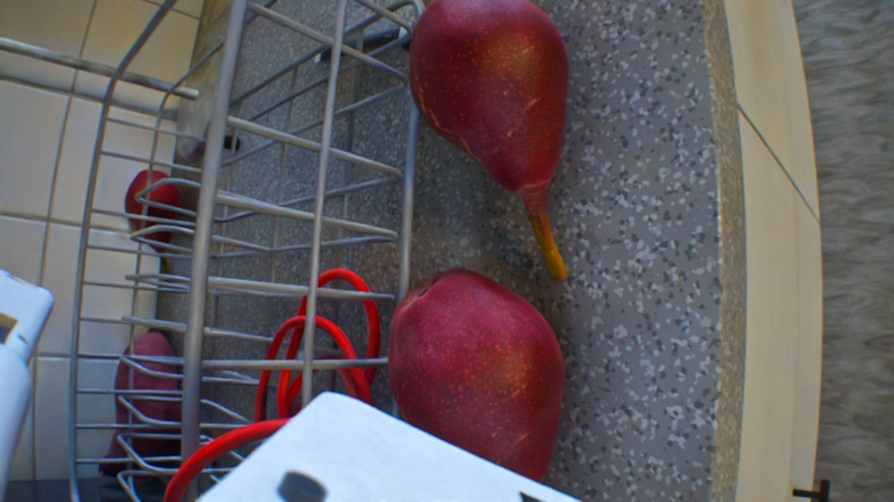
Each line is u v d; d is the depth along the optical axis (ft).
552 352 0.589
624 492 0.608
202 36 2.039
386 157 1.018
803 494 1.743
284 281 1.235
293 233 1.232
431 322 0.583
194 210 1.757
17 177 1.588
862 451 2.511
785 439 1.582
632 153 0.663
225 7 1.879
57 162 1.695
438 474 0.217
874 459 2.453
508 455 0.587
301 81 1.315
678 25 0.631
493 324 0.571
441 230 0.889
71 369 1.212
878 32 2.657
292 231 1.237
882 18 2.636
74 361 1.218
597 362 0.662
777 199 1.525
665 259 0.616
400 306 0.662
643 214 0.644
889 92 2.609
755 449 1.229
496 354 0.556
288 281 1.222
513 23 0.603
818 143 2.918
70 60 1.464
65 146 1.716
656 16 0.654
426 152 0.940
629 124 0.670
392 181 0.873
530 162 0.658
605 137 0.694
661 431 0.589
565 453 0.674
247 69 1.597
